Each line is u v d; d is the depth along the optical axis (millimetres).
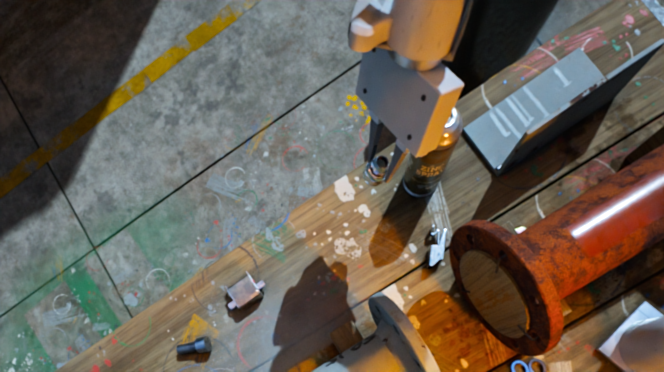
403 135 466
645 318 620
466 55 1144
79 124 1658
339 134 1483
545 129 578
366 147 1466
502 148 663
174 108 1592
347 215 709
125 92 1628
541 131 575
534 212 659
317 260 715
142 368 762
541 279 440
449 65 1215
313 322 712
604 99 619
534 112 657
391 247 695
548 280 440
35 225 1678
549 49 663
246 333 731
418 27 364
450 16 356
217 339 740
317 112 1499
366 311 698
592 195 502
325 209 715
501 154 663
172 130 1591
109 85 1642
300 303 717
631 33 643
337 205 712
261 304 729
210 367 740
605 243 480
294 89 1516
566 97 649
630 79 601
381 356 544
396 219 695
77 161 1655
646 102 637
